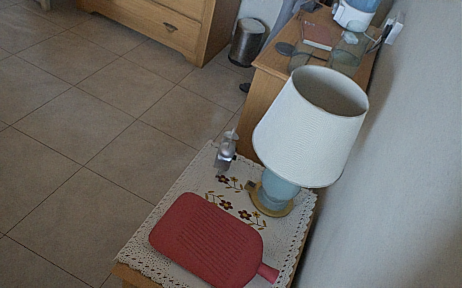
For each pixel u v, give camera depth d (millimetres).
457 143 444
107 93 2063
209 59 2554
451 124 490
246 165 1146
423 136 572
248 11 2628
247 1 2587
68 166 1651
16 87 1911
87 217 1501
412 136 624
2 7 2380
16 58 2069
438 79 638
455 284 315
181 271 848
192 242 883
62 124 1815
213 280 837
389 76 1122
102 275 1353
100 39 2416
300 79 877
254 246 921
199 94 2279
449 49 661
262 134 854
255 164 1160
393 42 1395
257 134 880
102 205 1557
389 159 691
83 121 1866
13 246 1343
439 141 501
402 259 436
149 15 2392
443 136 496
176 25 2353
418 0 1300
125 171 1714
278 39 1451
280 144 804
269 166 841
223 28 2522
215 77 2456
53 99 1920
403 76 927
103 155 1747
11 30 2236
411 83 811
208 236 904
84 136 1798
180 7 2264
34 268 1309
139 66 2320
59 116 1847
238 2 2563
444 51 685
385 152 742
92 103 1975
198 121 2098
